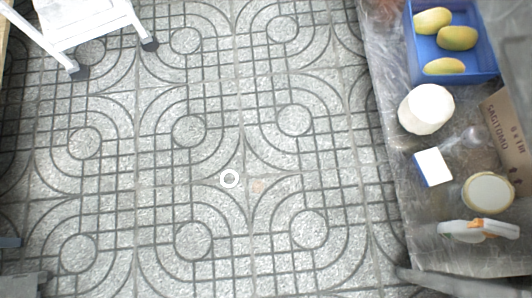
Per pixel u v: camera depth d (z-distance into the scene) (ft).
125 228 3.686
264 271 3.481
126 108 4.111
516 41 1.323
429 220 2.946
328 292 3.391
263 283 3.448
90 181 3.864
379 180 3.692
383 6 3.612
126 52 4.346
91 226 3.712
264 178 3.766
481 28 3.300
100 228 3.700
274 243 3.557
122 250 3.619
